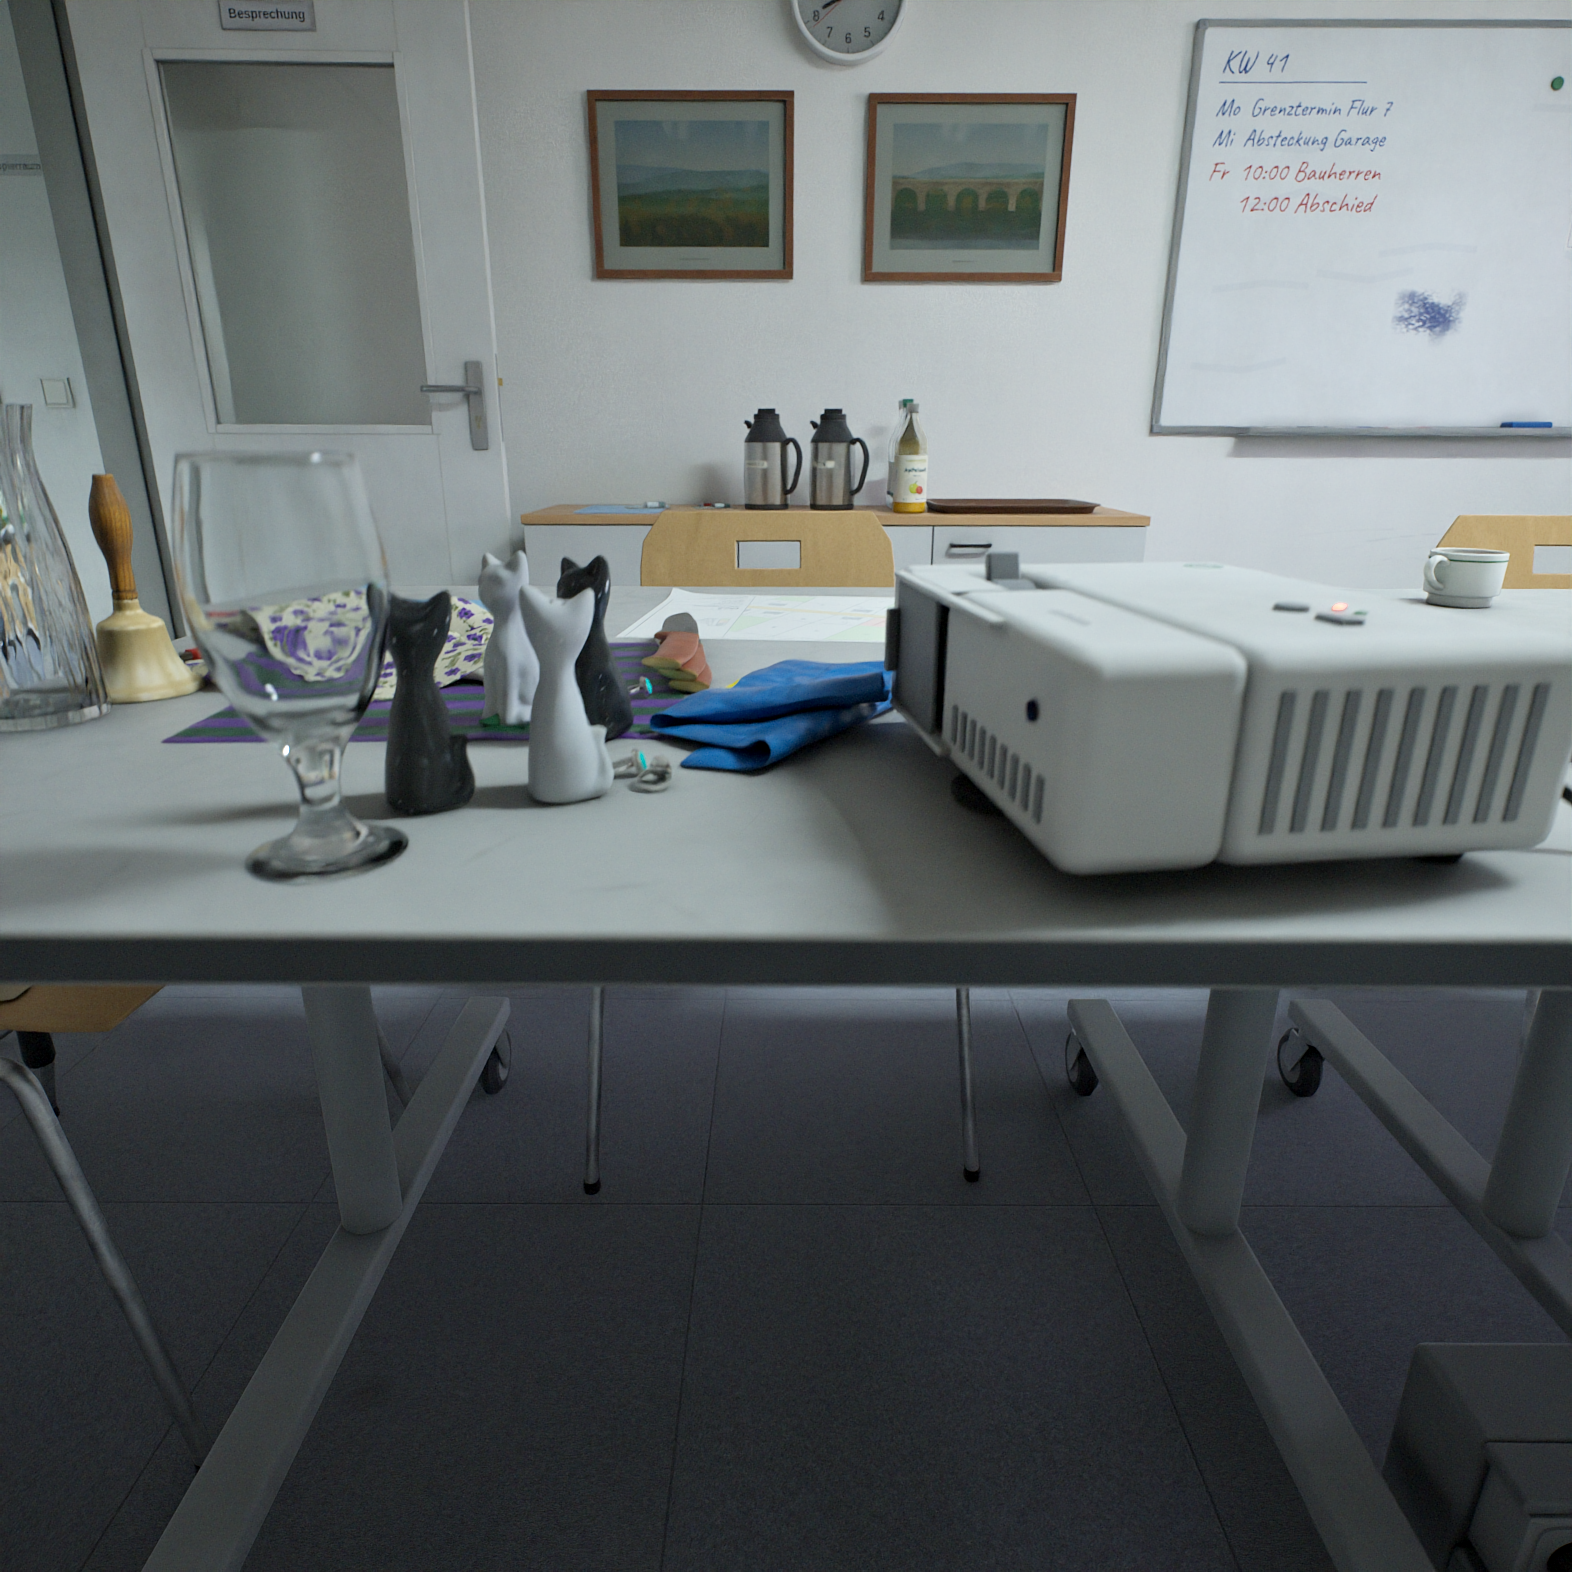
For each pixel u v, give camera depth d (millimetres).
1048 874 451
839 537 1582
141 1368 1059
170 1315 1124
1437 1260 1204
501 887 436
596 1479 947
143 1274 1179
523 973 401
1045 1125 1440
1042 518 2569
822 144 2693
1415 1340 1096
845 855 471
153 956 399
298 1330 919
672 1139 1409
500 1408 1017
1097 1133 1423
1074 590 561
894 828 504
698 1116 1457
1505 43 2602
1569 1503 704
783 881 443
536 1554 883
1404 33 2595
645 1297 1149
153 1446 977
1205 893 432
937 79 2644
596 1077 1289
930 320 2832
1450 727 412
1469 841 433
